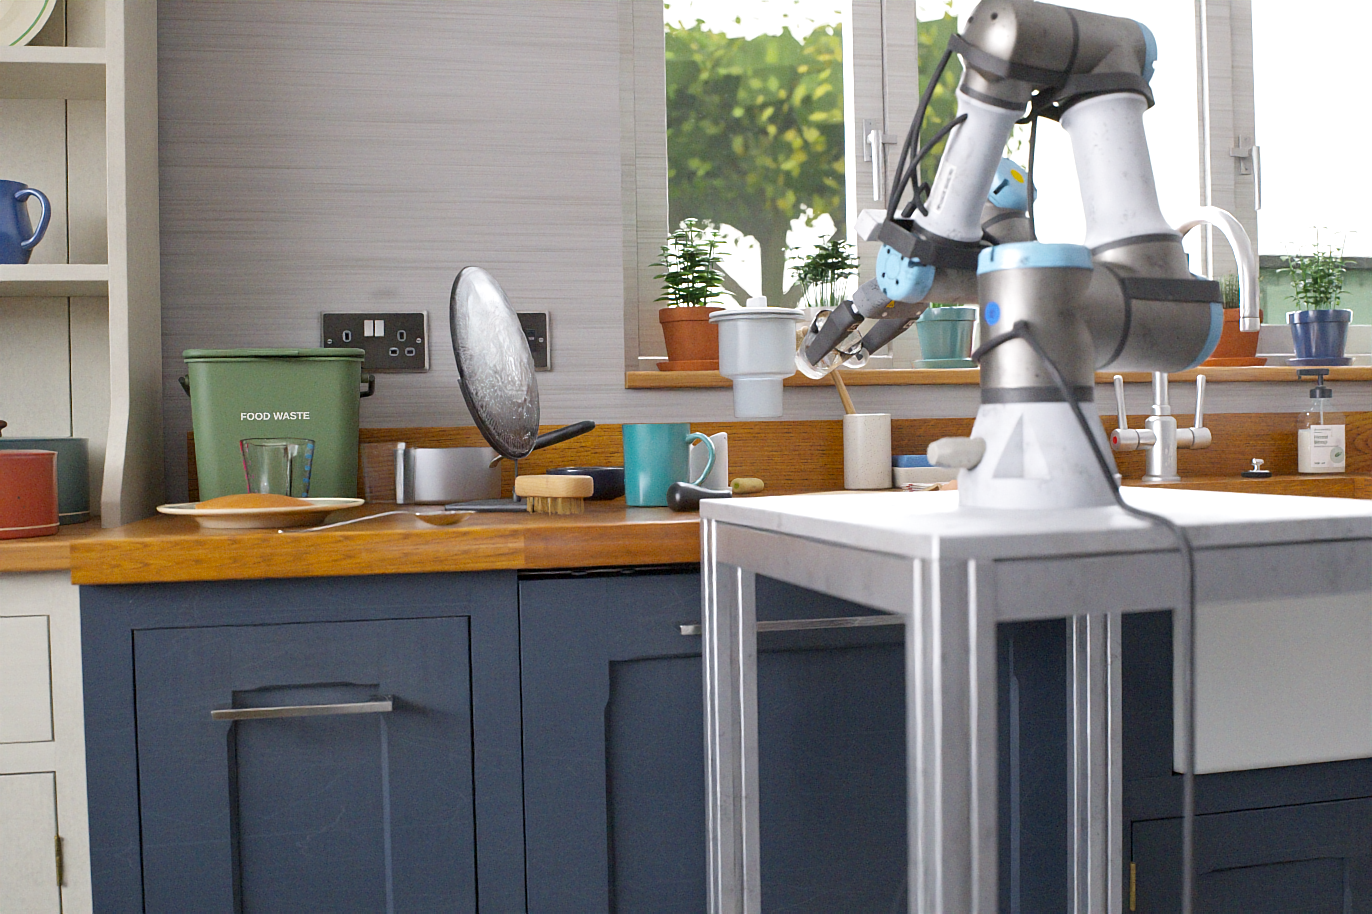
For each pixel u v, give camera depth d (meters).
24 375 1.668
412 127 1.800
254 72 1.756
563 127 1.843
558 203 1.843
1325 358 2.141
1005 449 1.001
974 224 1.156
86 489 1.565
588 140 1.850
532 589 1.249
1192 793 0.771
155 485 1.656
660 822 1.287
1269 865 1.429
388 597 1.222
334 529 1.229
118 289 1.515
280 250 1.766
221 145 1.748
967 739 0.775
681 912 1.292
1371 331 2.339
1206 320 1.070
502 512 1.452
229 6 1.748
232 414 1.536
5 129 1.658
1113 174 1.087
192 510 1.226
